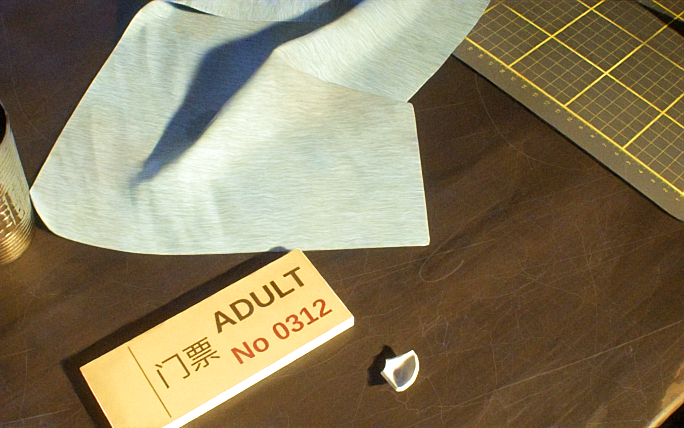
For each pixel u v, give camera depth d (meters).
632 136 0.539
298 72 0.539
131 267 0.477
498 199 0.510
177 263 0.479
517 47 0.587
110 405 0.416
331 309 0.452
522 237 0.493
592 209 0.506
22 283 0.469
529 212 0.504
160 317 0.458
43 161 0.523
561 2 0.619
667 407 0.428
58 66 0.576
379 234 0.491
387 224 0.496
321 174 0.517
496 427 0.422
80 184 0.511
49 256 0.480
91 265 0.477
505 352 0.448
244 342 0.440
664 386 0.435
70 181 0.512
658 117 0.550
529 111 0.553
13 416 0.420
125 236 0.488
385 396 0.432
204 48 0.584
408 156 0.527
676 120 0.549
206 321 0.447
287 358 0.437
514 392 0.434
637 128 0.543
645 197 0.511
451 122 0.547
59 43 0.590
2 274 0.472
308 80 0.543
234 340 0.440
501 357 0.446
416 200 0.506
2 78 0.569
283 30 0.596
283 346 0.439
